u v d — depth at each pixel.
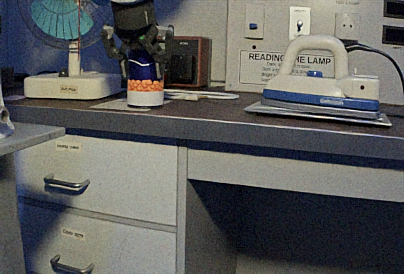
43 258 0.934
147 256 0.844
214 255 1.092
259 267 1.488
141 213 0.829
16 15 1.605
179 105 0.880
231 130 0.710
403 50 1.046
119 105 0.844
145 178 0.812
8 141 0.486
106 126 0.779
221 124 0.713
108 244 0.868
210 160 0.772
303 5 1.106
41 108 0.817
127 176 0.823
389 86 1.075
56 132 0.566
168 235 0.821
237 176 0.762
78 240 0.891
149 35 0.719
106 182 0.840
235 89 1.205
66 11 0.946
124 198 0.835
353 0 1.062
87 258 0.893
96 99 0.943
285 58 0.784
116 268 0.874
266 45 1.156
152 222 0.830
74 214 0.882
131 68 0.797
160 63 0.767
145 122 0.754
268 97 0.802
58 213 0.894
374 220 1.335
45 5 0.940
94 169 0.844
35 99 0.926
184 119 0.731
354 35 1.042
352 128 0.692
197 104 0.905
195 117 0.734
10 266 0.531
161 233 0.824
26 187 0.909
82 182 0.830
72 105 0.839
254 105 0.827
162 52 0.757
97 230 0.870
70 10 0.946
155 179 0.806
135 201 0.828
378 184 0.689
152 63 0.790
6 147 0.470
